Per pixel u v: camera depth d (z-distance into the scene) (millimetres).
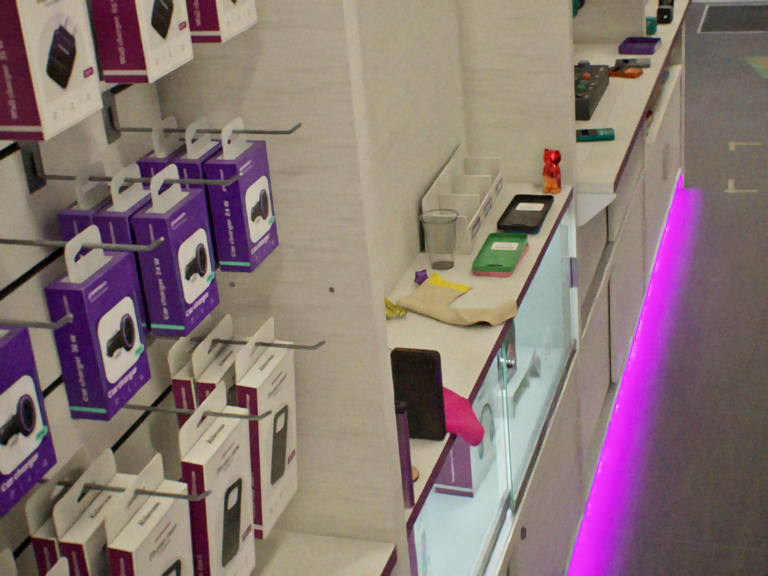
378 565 1449
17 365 872
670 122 4550
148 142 1323
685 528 2975
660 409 3489
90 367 960
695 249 4495
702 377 3636
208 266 1141
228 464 1188
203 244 1130
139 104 1302
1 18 855
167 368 1384
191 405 1290
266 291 1398
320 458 1468
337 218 1335
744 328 3899
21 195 1110
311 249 1360
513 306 2030
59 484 1077
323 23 1252
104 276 961
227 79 1308
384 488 1459
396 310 2046
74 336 953
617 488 3151
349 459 1457
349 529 1498
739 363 3696
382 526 1482
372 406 1418
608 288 3319
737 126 5758
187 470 1140
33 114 878
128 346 1001
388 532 1483
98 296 954
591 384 3098
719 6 8055
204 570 1182
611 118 2971
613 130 2842
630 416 3467
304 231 1353
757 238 4543
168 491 1093
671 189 4690
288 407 1355
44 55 879
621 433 3389
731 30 7442
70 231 1097
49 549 1043
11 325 838
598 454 3097
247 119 1319
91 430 1237
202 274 1130
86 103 933
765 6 7957
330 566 1454
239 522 1236
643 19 3599
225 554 1210
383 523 1480
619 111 3018
